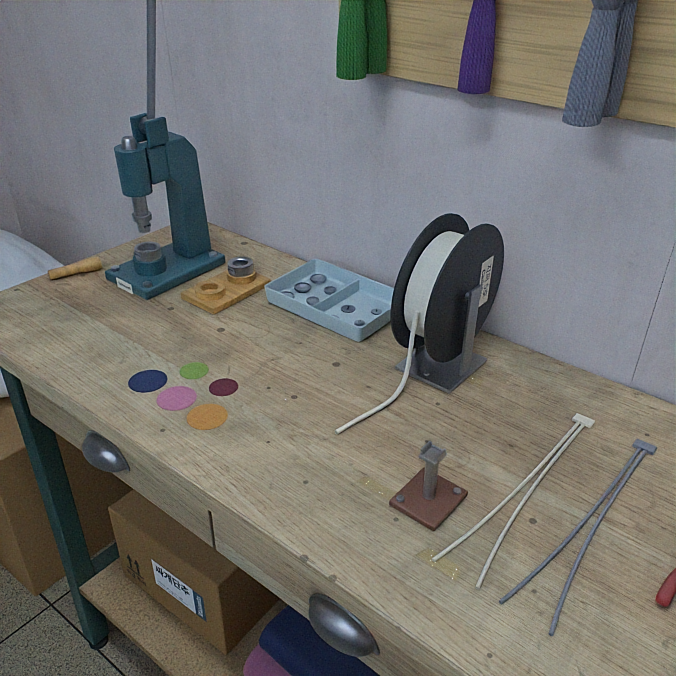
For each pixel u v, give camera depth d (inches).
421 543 29.25
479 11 32.97
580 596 27.29
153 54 41.73
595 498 31.43
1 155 73.54
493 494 31.54
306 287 46.57
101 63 56.12
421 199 41.93
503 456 33.57
